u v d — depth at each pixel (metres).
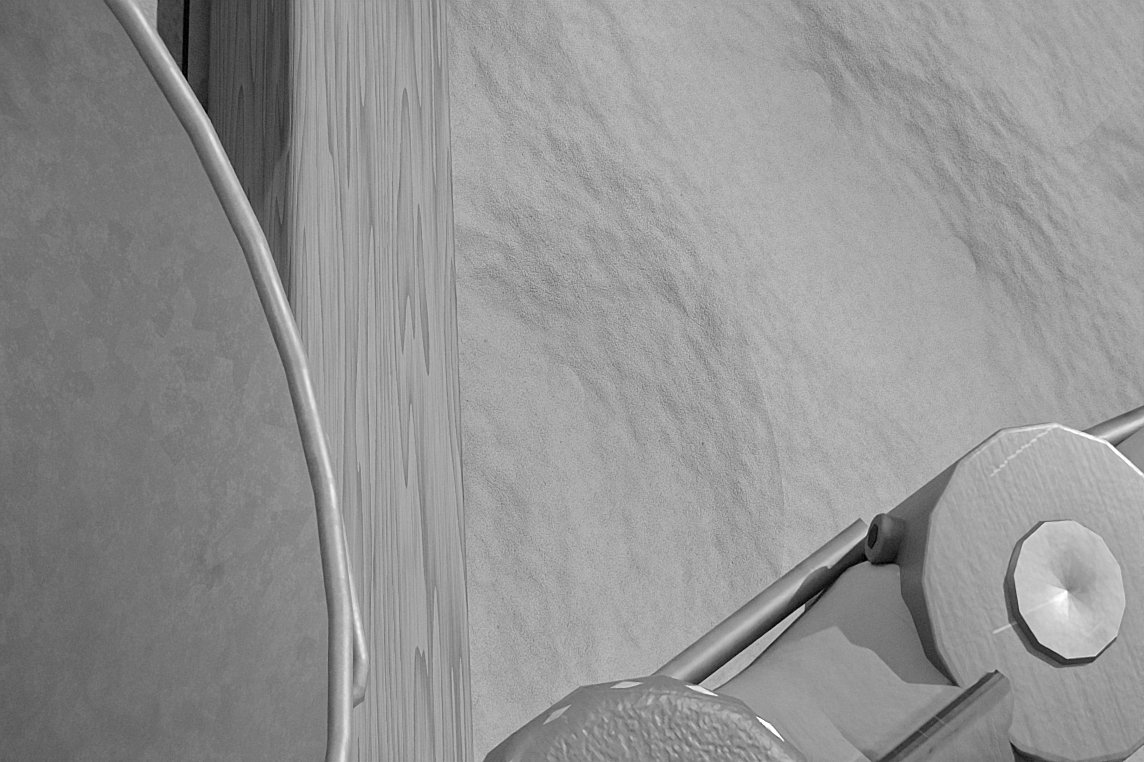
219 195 1.114
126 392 1.147
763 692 0.164
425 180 1.505
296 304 1.413
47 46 1.136
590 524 1.619
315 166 1.454
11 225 1.165
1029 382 1.976
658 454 1.684
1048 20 2.210
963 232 2.001
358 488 1.379
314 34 1.496
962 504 0.166
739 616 0.169
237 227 1.110
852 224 1.915
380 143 1.494
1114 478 0.170
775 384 1.786
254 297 1.110
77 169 1.146
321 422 1.090
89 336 1.156
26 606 1.175
